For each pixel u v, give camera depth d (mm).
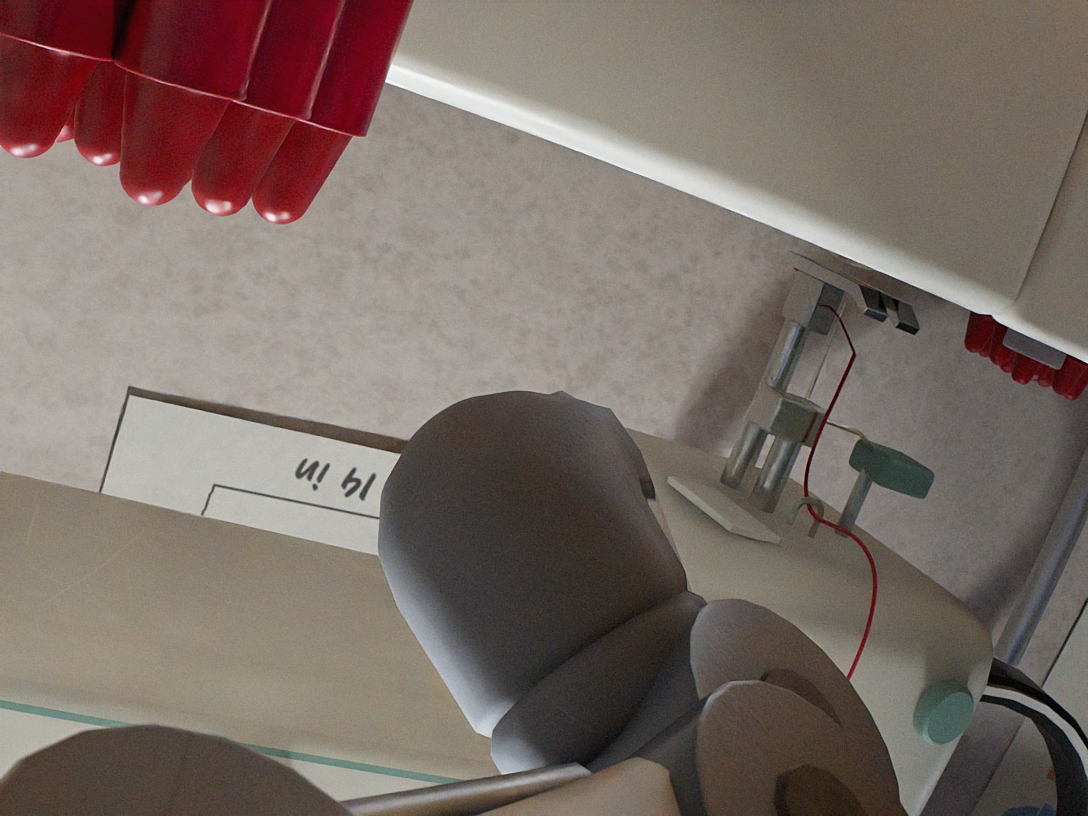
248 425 708
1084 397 814
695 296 734
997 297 276
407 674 359
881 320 351
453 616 98
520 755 96
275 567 396
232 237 675
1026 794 930
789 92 250
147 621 340
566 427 98
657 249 720
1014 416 807
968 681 360
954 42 252
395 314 706
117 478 706
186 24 145
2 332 671
